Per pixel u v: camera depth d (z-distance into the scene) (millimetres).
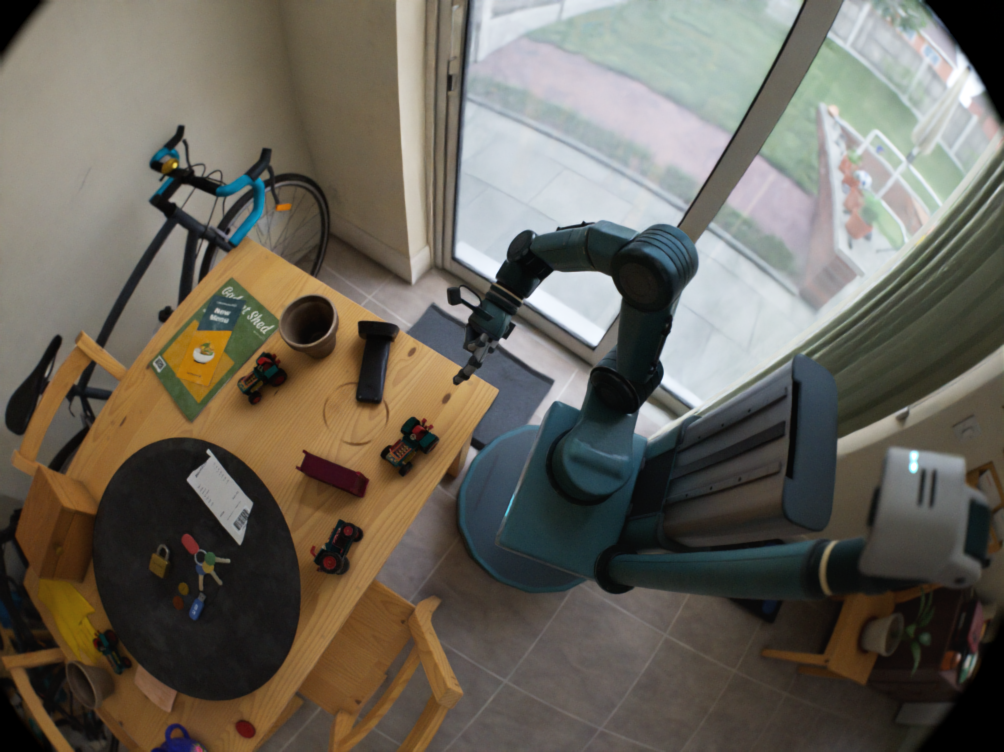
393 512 681
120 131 674
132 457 590
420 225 1523
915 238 400
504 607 1273
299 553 633
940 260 375
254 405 729
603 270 506
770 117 561
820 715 1021
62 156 538
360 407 750
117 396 695
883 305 569
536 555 643
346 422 736
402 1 692
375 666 794
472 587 1293
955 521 87
